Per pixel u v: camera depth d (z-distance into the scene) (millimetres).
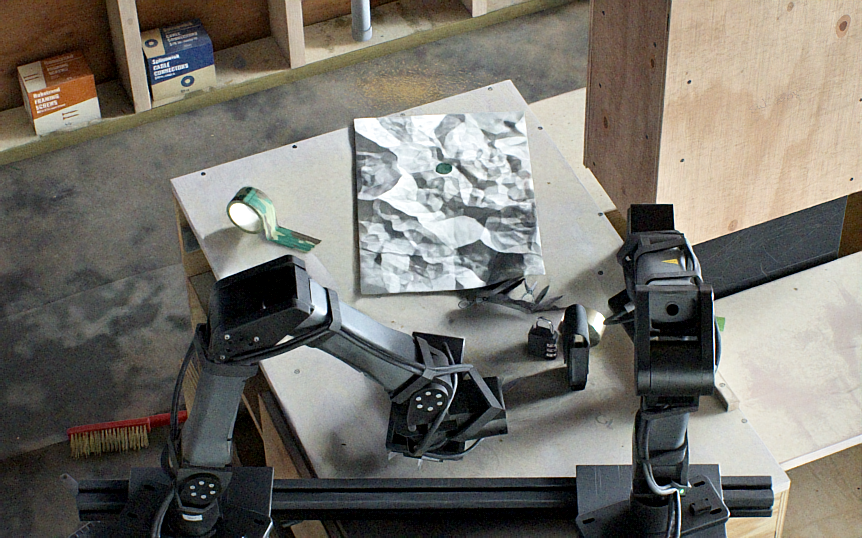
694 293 2345
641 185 2877
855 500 3127
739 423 2830
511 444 2814
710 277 3025
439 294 3012
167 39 4757
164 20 4808
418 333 2594
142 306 4400
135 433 4148
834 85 2829
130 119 4778
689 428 2826
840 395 2907
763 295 3045
